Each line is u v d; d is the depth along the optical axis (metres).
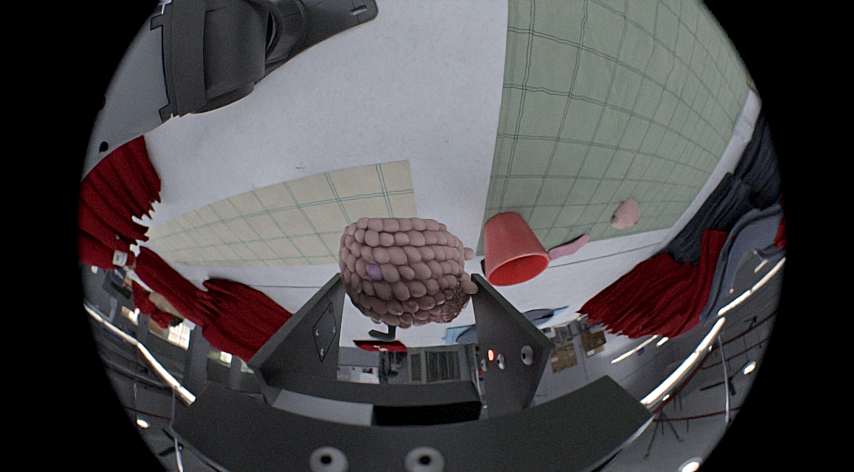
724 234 0.243
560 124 0.217
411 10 0.120
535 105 0.200
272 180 0.251
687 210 0.380
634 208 0.320
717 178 0.243
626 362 4.432
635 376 3.987
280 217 0.312
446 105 0.203
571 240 0.438
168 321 1.105
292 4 0.079
